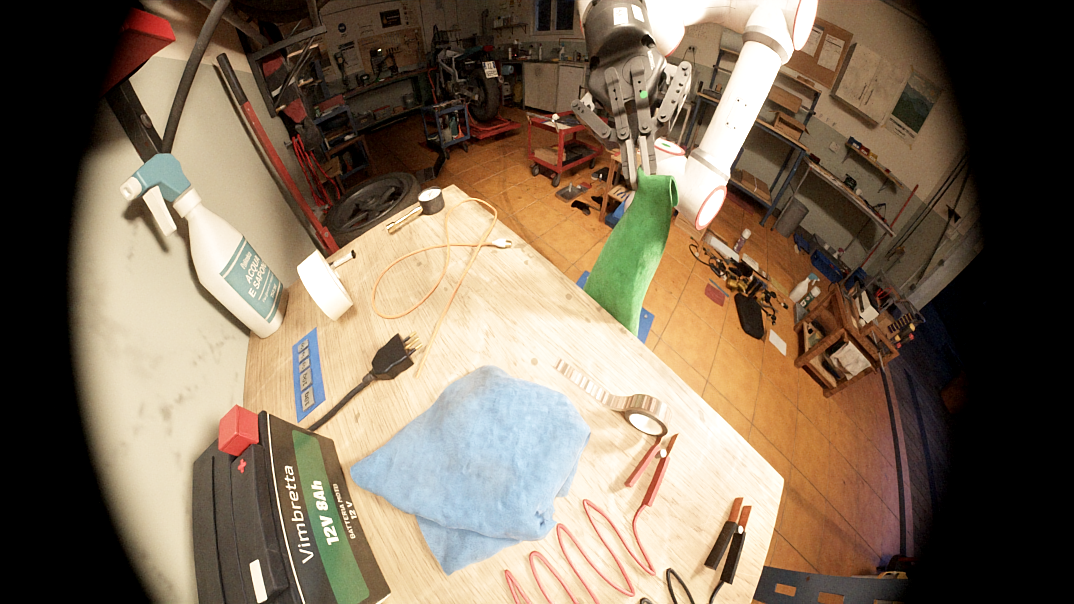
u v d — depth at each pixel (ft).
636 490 0.522
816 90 3.220
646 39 0.490
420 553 0.421
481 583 0.391
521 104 13.369
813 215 5.196
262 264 0.758
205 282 0.453
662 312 3.854
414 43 11.750
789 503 1.658
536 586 0.390
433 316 0.888
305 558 0.221
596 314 0.895
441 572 0.399
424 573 0.391
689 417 0.631
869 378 2.290
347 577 0.274
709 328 3.605
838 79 2.602
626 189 5.029
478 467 0.511
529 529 0.411
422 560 0.411
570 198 5.929
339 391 0.673
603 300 0.895
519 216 5.615
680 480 0.520
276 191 1.692
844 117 3.009
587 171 7.357
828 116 3.470
